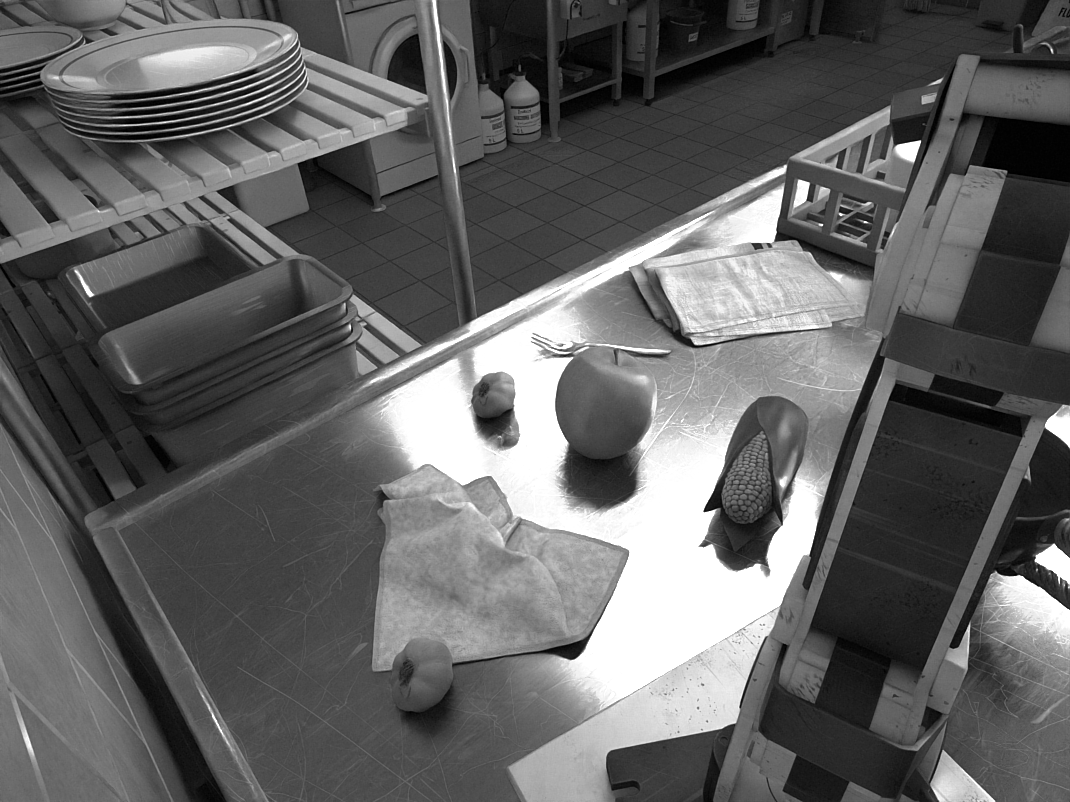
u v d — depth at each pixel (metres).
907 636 0.312
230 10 2.988
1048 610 0.540
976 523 0.287
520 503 0.649
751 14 4.145
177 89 0.742
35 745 0.231
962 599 0.297
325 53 2.909
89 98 0.750
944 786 0.443
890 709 0.309
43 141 0.854
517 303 0.867
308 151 0.788
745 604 0.559
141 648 0.735
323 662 0.544
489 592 0.567
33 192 1.790
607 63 3.913
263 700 0.524
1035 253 0.236
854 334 0.803
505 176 3.286
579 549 0.601
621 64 3.739
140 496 0.666
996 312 0.239
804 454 0.673
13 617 0.300
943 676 0.307
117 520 0.650
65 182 0.735
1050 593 0.504
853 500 0.309
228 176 0.746
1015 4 4.312
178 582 0.607
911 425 0.290
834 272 0.899
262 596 0.591
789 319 0.822
